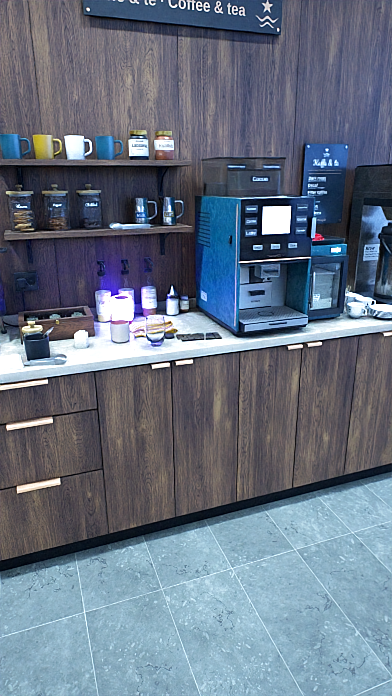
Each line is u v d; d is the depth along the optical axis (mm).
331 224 2607
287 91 2290
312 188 2472
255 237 1859
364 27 2323
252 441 2126
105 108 2040
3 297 1956
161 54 2049
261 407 2084
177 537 2132
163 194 2240
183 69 2098
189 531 2168
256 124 2289
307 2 2192
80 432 1820
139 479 1981
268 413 2107
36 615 1754
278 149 2366
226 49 2134
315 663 1570
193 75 2121
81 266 2213
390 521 2220
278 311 2098
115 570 1954
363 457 2408
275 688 1494
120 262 2271
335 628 1692
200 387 1943
